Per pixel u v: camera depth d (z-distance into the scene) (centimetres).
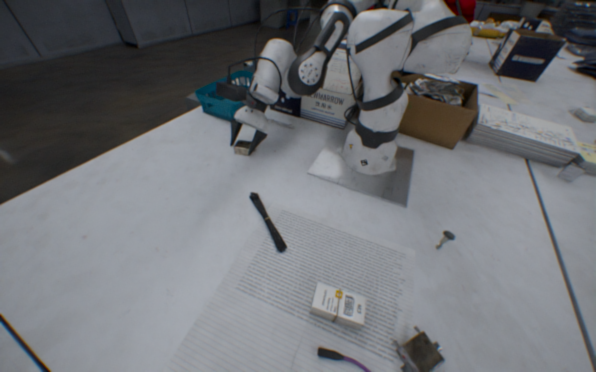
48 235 49.2
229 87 56.4
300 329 39.4
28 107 256.0
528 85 138.6
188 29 499.6
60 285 42.2
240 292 43.2
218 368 35.1
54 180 60.7
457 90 89.2
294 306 42.0
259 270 46.4
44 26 346.9
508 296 45.7
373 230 55.2
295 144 79.2
